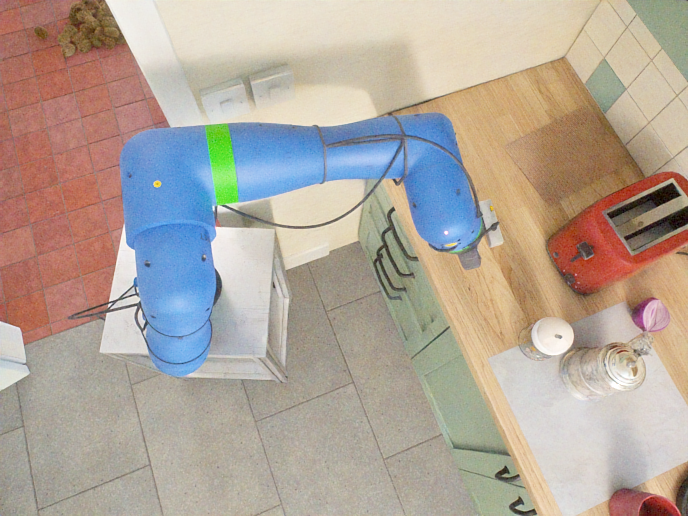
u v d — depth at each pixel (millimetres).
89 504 1761
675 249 981
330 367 1952
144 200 673
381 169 806
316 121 1206
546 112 1304
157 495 1782
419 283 1418
